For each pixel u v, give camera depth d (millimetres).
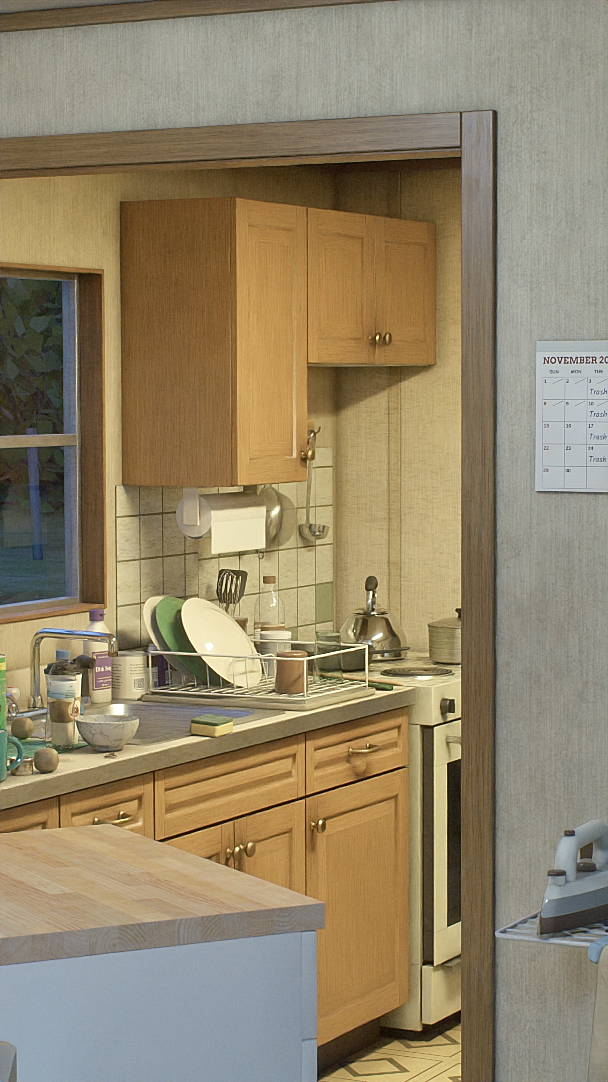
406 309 7065
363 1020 6295
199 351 6277
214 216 6236
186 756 5460
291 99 4178
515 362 4022
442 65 4051
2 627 5957
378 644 7008
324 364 6687
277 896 3716
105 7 4311
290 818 5929
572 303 3973
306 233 6531
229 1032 3612
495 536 4055
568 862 3746
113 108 4336
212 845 5610
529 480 4023
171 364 6316
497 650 4065
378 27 4099
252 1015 3628
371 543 7394
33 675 5906
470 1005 4109
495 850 4086
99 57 4343
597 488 3963
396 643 7033
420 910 6530
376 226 6885
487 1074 4102
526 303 4008
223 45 4231
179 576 6656
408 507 7333
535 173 3989
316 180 7282
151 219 6319
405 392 7317
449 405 7255
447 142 4042
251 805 5762
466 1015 4113
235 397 6240
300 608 7255
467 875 4098
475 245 4030
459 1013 6826
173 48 4275
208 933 3588
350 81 4127
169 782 5440
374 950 6341
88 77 4355
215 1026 3601
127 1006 3536
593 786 4002
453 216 7216
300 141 4162
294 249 6484
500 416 4039
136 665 6199
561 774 4026
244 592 6964
